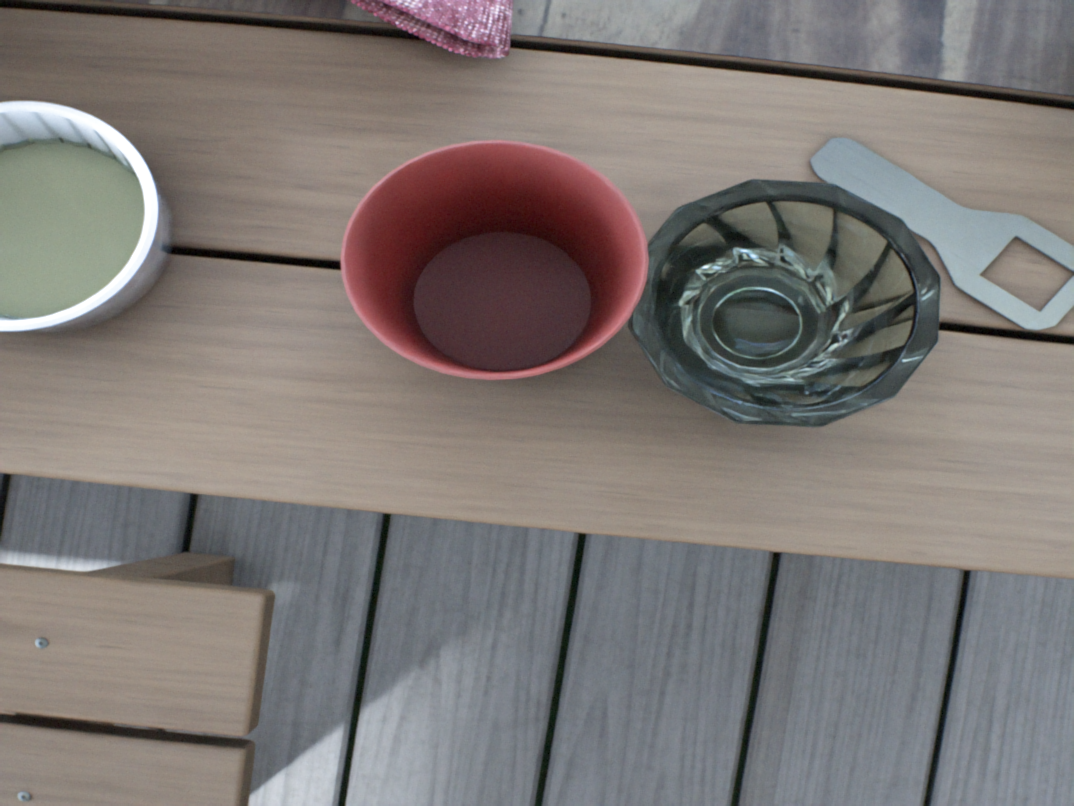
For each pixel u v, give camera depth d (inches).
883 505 22.32
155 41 22.70
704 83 22.64
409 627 51.64
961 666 51.55
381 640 51.62
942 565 22.31
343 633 51.67
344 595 51.73
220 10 22.74
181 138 22.62
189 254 23.43
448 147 18.21
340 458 22.38
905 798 51.29
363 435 22.40
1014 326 22.46
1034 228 22.42
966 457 22.35
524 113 22.62
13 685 34.17
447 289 22.38
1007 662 51.54
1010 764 51.36
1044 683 51.49
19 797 33.99
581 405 22.41
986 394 22.40
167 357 22.47
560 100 22.63
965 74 22.57
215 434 22.41
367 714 51.50
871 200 22.45
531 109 22.63
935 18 22.61
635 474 22.36
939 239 22.42
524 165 18.95
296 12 22.65
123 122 22.64
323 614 51.70
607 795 51.35
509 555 51.75
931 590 51.63
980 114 22.60
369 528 51.84
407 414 22.41
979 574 51.69
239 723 34.11
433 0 21.35
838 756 51.37
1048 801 51.29
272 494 22.36
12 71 22.69
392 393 22.43
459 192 20.04
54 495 51.90
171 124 22.64
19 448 22.41
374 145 22.61
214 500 51.90
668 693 51.51
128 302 21.96
